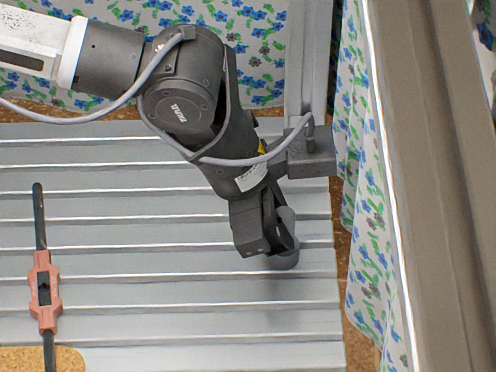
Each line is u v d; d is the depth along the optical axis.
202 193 1.279
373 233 1.045
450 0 0.550
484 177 0.481
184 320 1.164
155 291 1.186
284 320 1.164
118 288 1.189
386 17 0.543
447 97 0.516
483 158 0.487
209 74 1.007
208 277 1.205
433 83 0.528
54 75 1.005
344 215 1.226
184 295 1.183
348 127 1.145
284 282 1.193
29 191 1.270
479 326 0.446
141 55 1.017
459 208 0.482
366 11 0.584
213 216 1.250
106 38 0.993
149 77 0.996
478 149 0.491
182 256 1.214
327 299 1.180
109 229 1.237
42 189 1.264
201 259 1.212
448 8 0.547
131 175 1.285
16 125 1.332
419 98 0.509
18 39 0.985
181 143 1.045
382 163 0.530
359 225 1.060
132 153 1.305
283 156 1.092
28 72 1.004
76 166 1.296
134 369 1.128
